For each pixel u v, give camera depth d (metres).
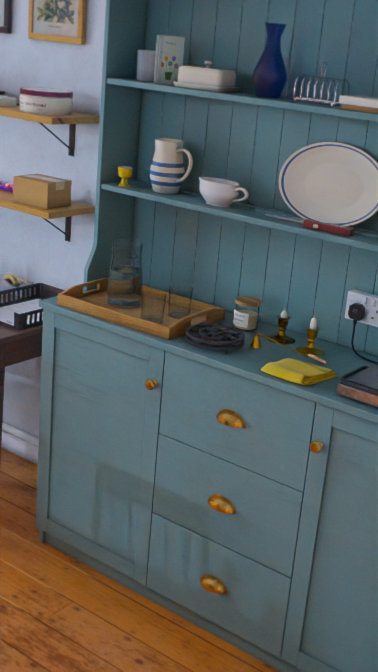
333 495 2.487
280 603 2.668
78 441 3.073
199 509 2.788
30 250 3.673
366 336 2.784
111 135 3.057
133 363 2.844
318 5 2.658
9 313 3.381
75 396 3.037
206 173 3.023
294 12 2.709
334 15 2.634
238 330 2.783
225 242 3.033
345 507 2.471
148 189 3.045
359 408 2.364
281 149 2.831
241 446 2.638
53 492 3.207
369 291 2.745
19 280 3.751
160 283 3.242
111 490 3.023
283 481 2.571
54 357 3.059
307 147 2.754
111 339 2.870
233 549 2.737
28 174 3.375
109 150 3.068
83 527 3.147
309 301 2.881
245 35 2.827
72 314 2.937
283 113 2.802
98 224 3.120
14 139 3.600
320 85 2.706
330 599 2.564
